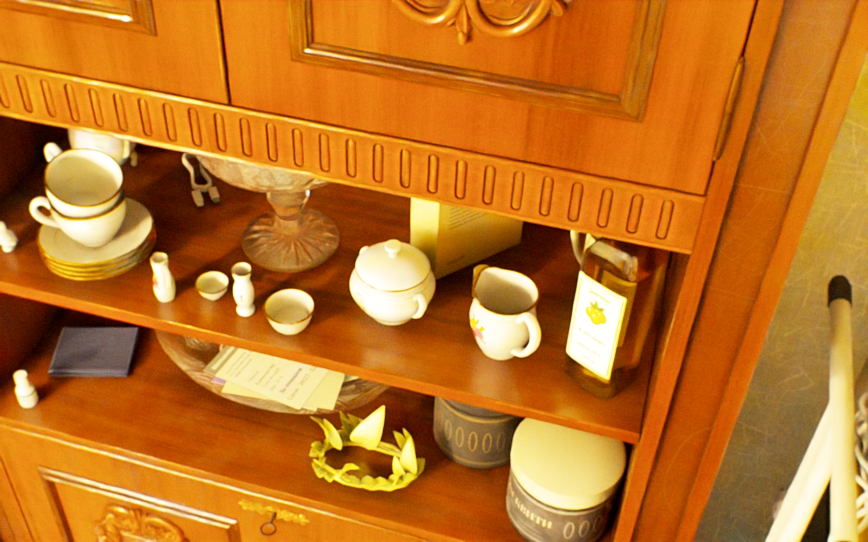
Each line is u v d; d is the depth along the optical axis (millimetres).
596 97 819
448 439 1345
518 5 790
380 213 1353
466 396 1126
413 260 1162
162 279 1193
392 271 1147
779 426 1512
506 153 884
